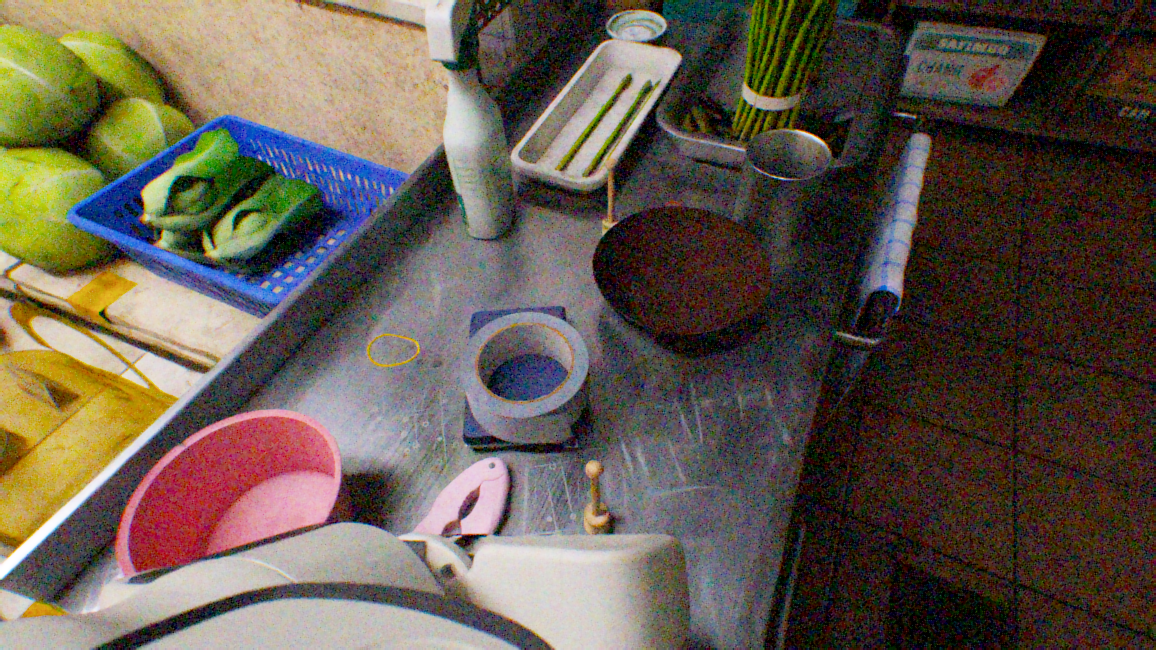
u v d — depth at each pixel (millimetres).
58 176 849
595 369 588
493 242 705
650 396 567
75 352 1047
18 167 841
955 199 1890
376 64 851
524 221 727
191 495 475
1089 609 1177
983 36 1876
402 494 514
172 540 458
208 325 857
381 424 556
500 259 687
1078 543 1249
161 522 452
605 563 214
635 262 663
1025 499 1304
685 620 251
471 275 673
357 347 613
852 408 1442
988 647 1136
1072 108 1942
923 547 1245
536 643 110
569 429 501
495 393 544
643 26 997
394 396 575
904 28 2251
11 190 833
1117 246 1745
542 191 762
